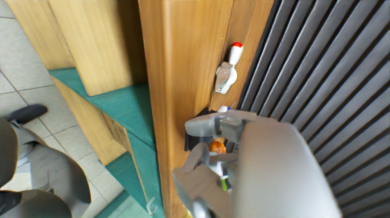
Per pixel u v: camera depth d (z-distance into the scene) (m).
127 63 0.464
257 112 0.834
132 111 0.360
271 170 0.050
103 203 1.303
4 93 0.543
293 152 0.054
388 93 0.502
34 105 0.623
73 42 0.323
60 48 0.564
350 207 0.775
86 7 0.319
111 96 0.419
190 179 0.085
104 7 0.348
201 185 0.078
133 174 0.987
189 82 0.169
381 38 0.449
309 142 0.728
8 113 0.572
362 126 0.586
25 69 0.566
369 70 0.502
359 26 0.470
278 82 0.694
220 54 0.225
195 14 0.127
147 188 0.485
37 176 0.360
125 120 0.322
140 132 0.291
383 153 0.583
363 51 0.490
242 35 0.299
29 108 0.608
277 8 0.564
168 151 0.205
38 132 0.681
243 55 0.391
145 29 0.116
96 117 0.813
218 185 0.083
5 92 0.544
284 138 0.063
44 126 0.692
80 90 0.430
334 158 0.706
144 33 0.119
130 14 0.411
